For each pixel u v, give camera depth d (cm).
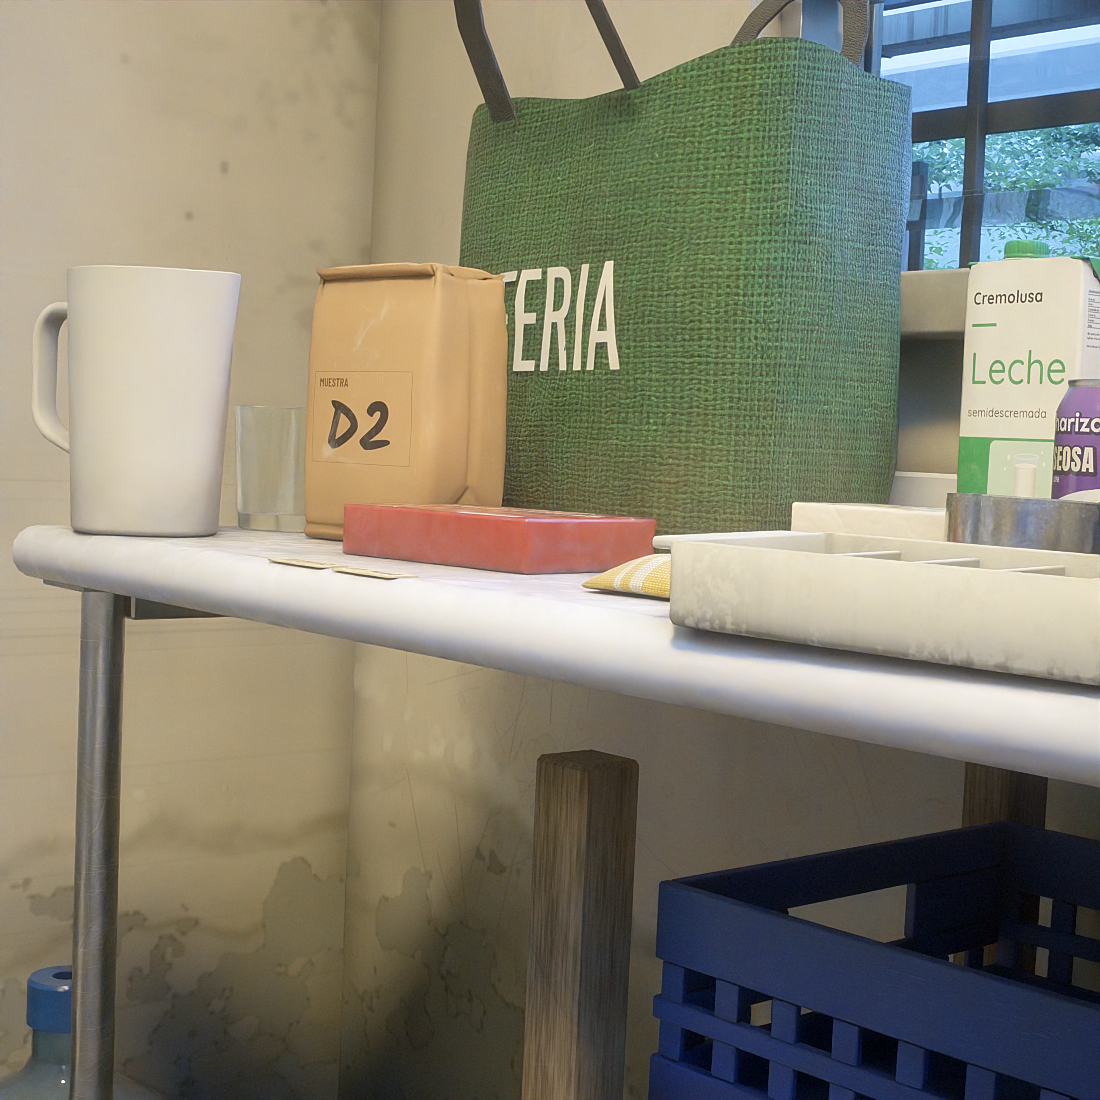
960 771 129.6
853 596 65.0
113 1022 122.3
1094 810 121.2
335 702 186.7
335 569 92.5
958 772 129.7
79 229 165.0
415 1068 179.9
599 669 75.8
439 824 176.8
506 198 126.1
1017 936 110.8
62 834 168.2
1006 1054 76.9
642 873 154.9
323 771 186.4
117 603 119.9
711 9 148.2
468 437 113.1
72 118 163.7
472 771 172.7
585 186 117.9
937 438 131.1
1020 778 114.6
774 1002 87.0
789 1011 86.3
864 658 65.8
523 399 122.9
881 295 109.3
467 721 173.4
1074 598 58.4
